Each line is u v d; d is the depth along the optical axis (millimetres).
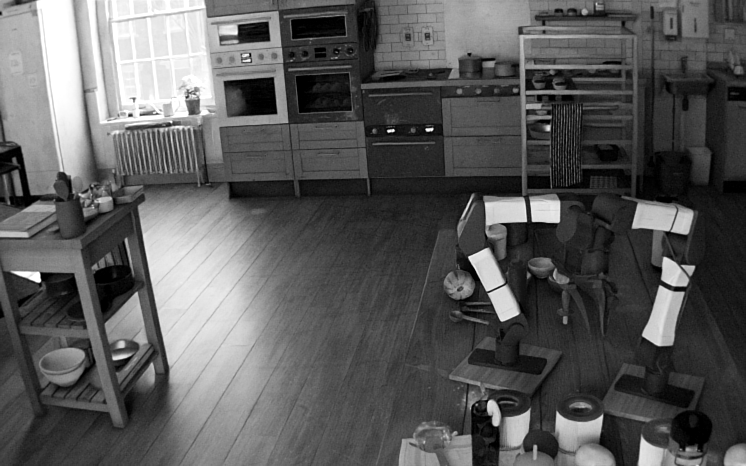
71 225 2841
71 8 6419
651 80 5811
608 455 1458
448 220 5406
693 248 1578
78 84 6645
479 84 5542
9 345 3976
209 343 3909
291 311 4209
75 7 6481
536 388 1829
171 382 3549
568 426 1554
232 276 4731
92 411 3317
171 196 6492
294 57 5735
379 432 3079
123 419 3182
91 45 6593
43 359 3296
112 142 6706
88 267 2943
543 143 4017
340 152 5946
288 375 3561
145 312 3512
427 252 4876
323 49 5673
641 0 5662
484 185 5913
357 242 5130
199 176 6688
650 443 1430
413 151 5844
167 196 6503
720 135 5458
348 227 5418
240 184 6258
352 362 3639
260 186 6234
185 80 6505
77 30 6561
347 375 3528
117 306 3197
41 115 6229
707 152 5791
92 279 2973
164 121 6596
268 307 4276
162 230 5660
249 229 5532
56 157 6351
